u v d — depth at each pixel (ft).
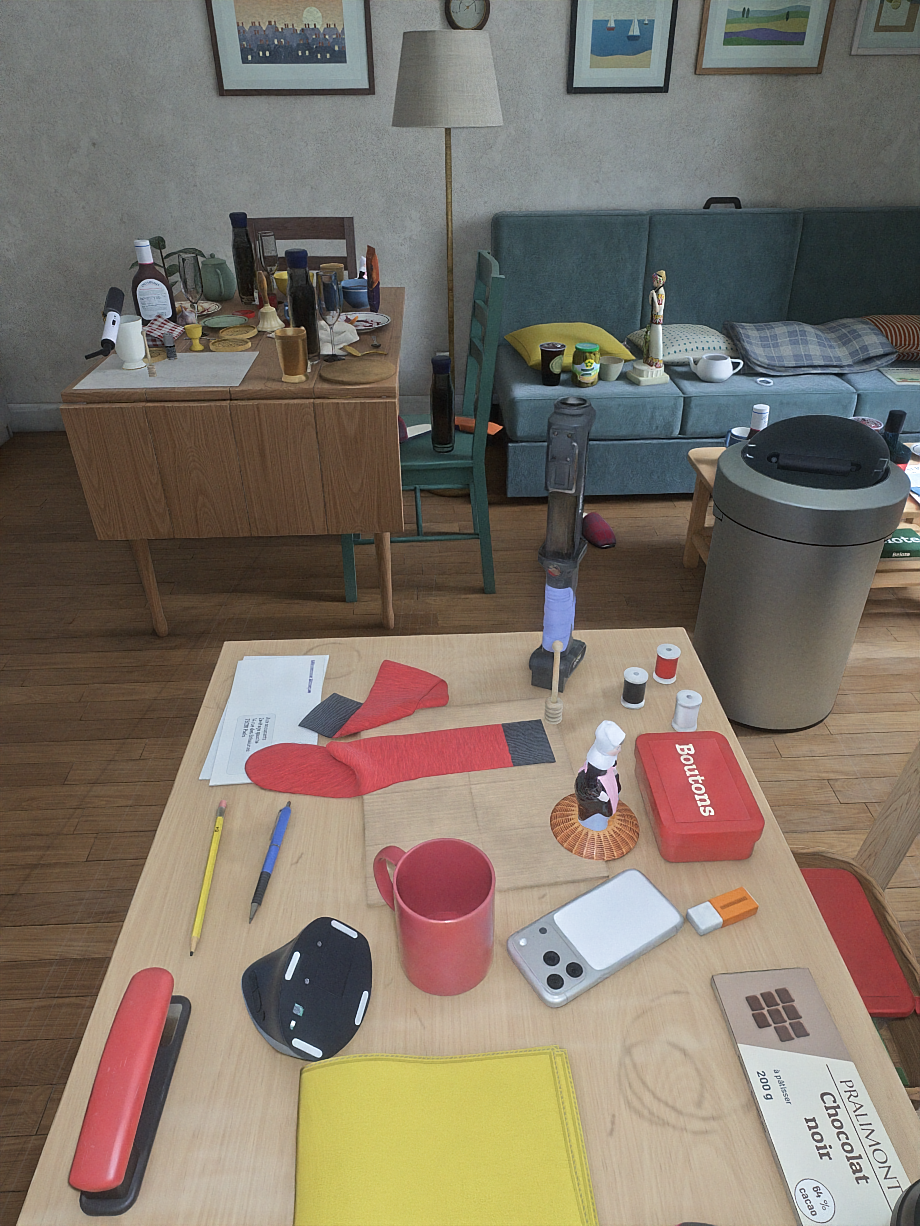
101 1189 1.665
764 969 2.193
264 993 2.070
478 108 7.997
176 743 6.505
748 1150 1.822
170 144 10.458
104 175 10.615
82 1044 2.032
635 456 9.721
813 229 10.728
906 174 11.058
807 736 6.534
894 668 7.285
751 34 10.065
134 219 10.917
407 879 2.175
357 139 10.526
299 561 8.982
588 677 3.275
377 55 10.040
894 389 9.462
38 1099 4.223
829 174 11.013
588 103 10.426
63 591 8.477
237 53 9.926
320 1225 1.648
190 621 7.986
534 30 9.975
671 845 2.438
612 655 3.400
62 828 5.767
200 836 2.592
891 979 2.692
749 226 10.674
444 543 9.314
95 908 5.203
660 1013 2.091
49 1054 4.421
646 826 2.617
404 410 12.506
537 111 10.448
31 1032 4.524
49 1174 1.789
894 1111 1.889
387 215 11.035
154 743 6.506
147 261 7.596
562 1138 1.812
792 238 10.771
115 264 11.213
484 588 8.352
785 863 2.490
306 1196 1.705
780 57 10.212
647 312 11.158
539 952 2.198
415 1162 1.750
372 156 10.640
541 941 2.226
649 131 10.632
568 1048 2.016
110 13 9.688
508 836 2.568
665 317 11.194
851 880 3.031
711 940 2.268
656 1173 1.784
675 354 9.965
